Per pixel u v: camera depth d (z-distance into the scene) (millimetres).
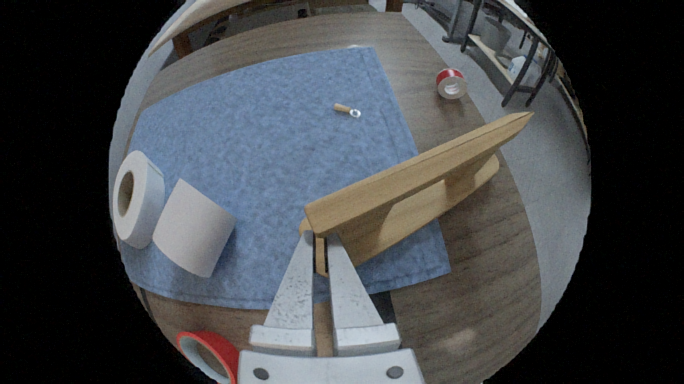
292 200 276
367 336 80
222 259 241
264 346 70
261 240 254
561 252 959
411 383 53
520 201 281
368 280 237
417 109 345
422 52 419
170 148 309
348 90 354
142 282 204
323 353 203
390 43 428
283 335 76
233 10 573
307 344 74
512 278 233
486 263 245
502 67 1334
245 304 220
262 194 278
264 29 467
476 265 245
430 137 323
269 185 283
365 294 109
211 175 288
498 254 249
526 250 249
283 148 306
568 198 1132
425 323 218
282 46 423
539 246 1001
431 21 2011
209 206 193
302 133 317
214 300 217
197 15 455
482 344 196
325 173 291
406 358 65
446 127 332
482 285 233
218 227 202
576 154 1331
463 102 358
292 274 120
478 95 1489
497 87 1560
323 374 58
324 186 284
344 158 300
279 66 384
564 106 1642
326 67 380
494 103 1466
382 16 493
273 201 274
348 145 309
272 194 278
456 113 346
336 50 405
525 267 238
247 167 294
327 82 362
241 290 227
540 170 1227
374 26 463
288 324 86
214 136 317
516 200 282
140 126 339
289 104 341
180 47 583
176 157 301
